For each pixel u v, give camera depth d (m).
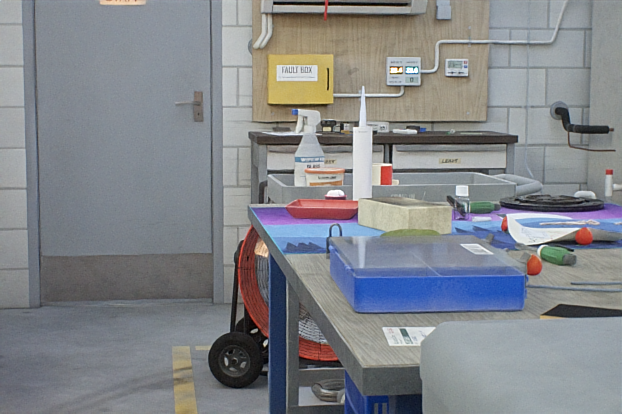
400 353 1.457
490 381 1.057
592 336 1.168
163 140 5.717
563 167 5.983
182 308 5.723
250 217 3.080
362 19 5.701
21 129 5.608
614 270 2.090
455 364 1.151
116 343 4.968
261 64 5.663
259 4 5.628
